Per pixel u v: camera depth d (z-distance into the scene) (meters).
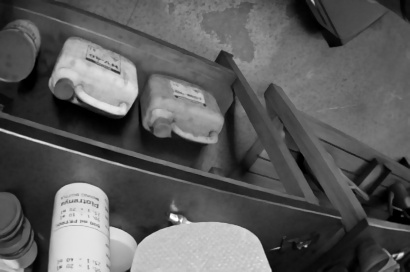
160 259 0.234
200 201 0.579
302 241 0.717
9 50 0.850
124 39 1.041
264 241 0.707
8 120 0.437
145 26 1.245
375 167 1.685
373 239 0.902
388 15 1.363
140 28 1.247
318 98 1.621
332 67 1.516
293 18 1.324
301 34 1.379
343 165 1.617
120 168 0.499
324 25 1.200
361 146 1.556
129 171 0.506
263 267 0.213
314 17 1.334
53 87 0.884
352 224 0.924
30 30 0.891
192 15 1.251
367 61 1.526
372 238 0.906
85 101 0.879
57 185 0.498
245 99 1.118
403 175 1.837
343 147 1.530
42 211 0.529
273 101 1.459
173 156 1.391
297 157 1.507
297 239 0.723
